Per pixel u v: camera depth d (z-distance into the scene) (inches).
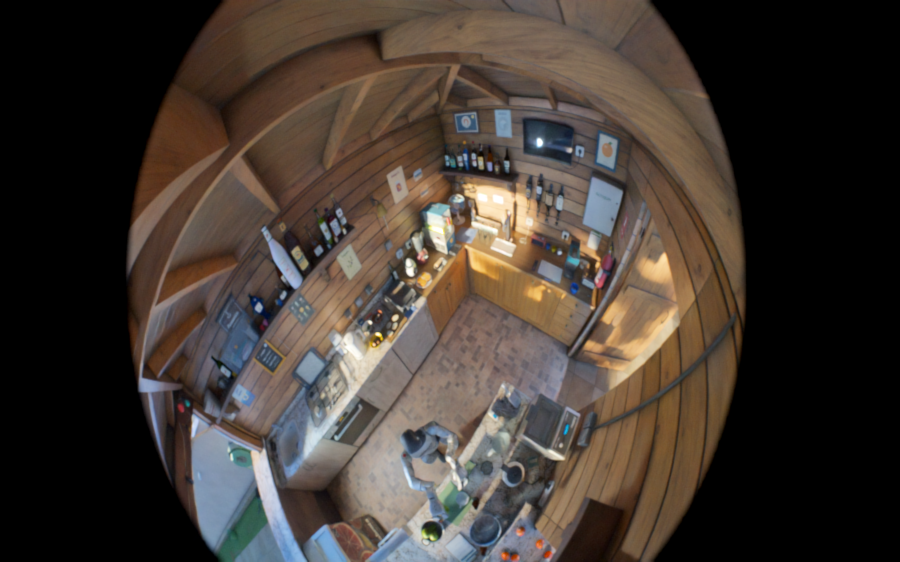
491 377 87.03
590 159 44.87
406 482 63.73
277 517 21.57
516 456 37.81
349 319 78.38
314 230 54.63
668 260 12.04
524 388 78.53
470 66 32.81
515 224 91.28
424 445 40.35
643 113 3.47
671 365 7.39
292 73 8.23
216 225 14.86
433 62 19.88
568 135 44.54
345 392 61.93
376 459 72.25
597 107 24.15
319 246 54.56
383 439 78.64
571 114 40.73
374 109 40.05
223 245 22.07
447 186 104.67
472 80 36.80
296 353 58.96
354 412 64.70
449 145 89.33
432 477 63.84
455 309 111.95
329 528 28.38
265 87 6.73
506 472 34.05
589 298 58.09
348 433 66.95
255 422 42.10
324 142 36.66
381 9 5.82
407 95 38.26
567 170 55.13
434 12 7.83
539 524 19.15
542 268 73.26
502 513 28.76
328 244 55.00
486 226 95.78
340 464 64.86
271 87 7.26
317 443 50.07
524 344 91.97
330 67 10.95
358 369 67.59
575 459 24.19
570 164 50.42
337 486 62.42
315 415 56.92
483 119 67.72
